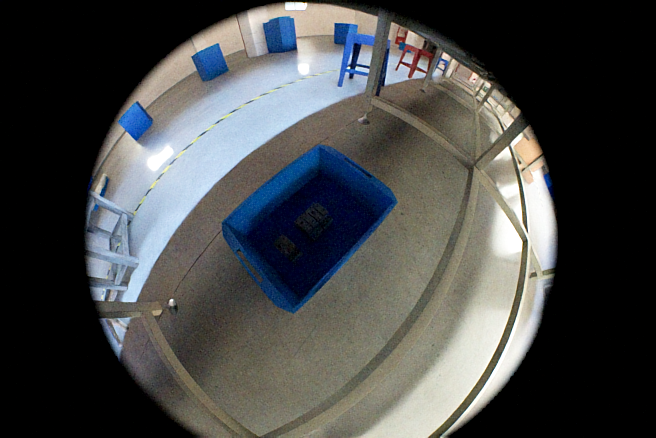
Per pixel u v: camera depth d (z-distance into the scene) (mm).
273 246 468
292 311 291
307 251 462
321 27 3714
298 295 423
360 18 3313
